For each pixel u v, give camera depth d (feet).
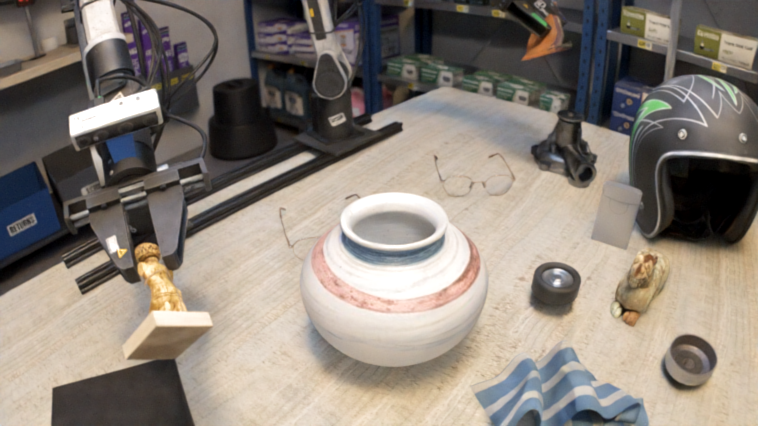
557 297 1.715
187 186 1.399
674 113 1.840
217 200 2.652
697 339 1.454
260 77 9.985
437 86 6.679
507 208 2.495
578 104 5.273
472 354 1.649
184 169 1.388
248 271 2.095
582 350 1.616
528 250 2.171
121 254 1.159
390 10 8.361
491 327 1.761
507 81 6.251
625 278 1.720
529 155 3.051
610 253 2.114
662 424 1.260
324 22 2.716
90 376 1.500
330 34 2.766
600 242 2.195
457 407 1.449
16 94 6.024
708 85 1.769
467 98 4.053
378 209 1.606
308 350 1.690
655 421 1.277
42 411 1.321
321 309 1.397
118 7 6.950
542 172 2.841
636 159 2.125
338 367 1.619
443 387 1.526
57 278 2.011
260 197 2.626
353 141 3.082
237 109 8.449
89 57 1.492
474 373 1.571
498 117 3.651
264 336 1.750
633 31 4.497
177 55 7.947
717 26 4.647
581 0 5.931
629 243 2.172
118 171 1.275
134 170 1.303
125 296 1.926
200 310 1.868
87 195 1.258
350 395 1.510
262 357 1.656
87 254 2.158
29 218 5.459
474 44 7.519
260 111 8.854
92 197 1.233
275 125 10.208
